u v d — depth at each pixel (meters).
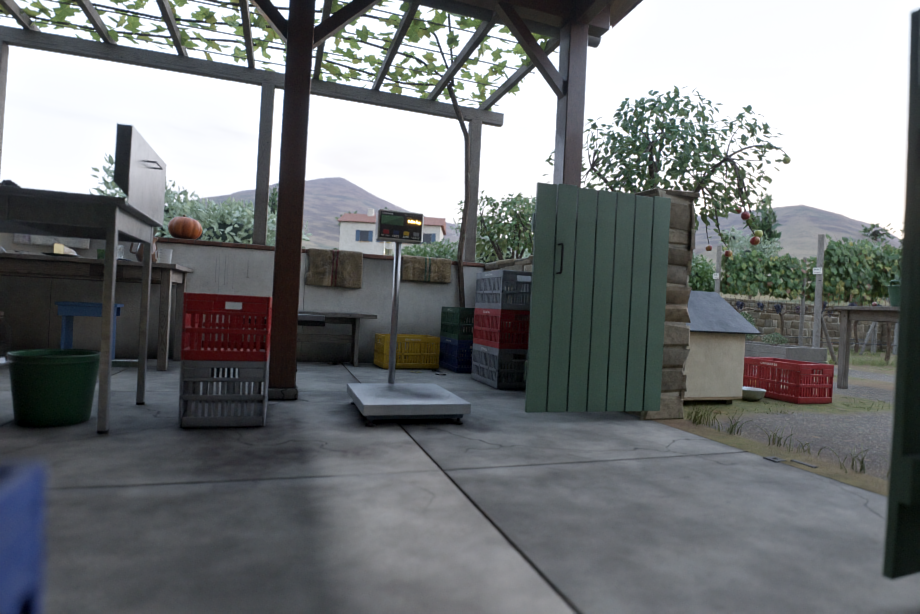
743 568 1.126
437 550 1.148
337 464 1.721
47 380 1.936
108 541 1.097
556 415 2.738
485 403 2.984
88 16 3.682
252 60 4.291
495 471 1.736
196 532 1.167
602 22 3.401
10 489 0.316
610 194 2.583
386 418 2.298
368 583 0.996
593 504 1.475
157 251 3.953
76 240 3.943
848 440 2.435
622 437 2.313
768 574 1.103
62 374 1.963
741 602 0.987
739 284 9.059
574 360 2.539
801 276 9.574
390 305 4.796
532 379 2.474
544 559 1.130
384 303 4.777
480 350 3.840
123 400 2.527
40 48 3.953
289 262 2.780
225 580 0.975
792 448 2.193
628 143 5.098
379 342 4.470
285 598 0.928
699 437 2.383
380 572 1.040
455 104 4.868
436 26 3.766
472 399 3.094
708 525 1.359
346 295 4.664
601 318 2.579
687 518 1.401
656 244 2.668
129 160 1.925
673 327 2.761
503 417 2.620
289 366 2.789
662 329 2.687
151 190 2.251
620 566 1.114
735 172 4.283
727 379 3.310
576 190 2.527
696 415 2.756
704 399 3.251
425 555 1.122
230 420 2.108
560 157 3.357
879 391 4.441
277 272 2.761
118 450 1.732
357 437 2.082
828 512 1.488
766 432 2.549
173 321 4.212
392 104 4.828
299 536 1.179
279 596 0.934
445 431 2.261
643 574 1.083
